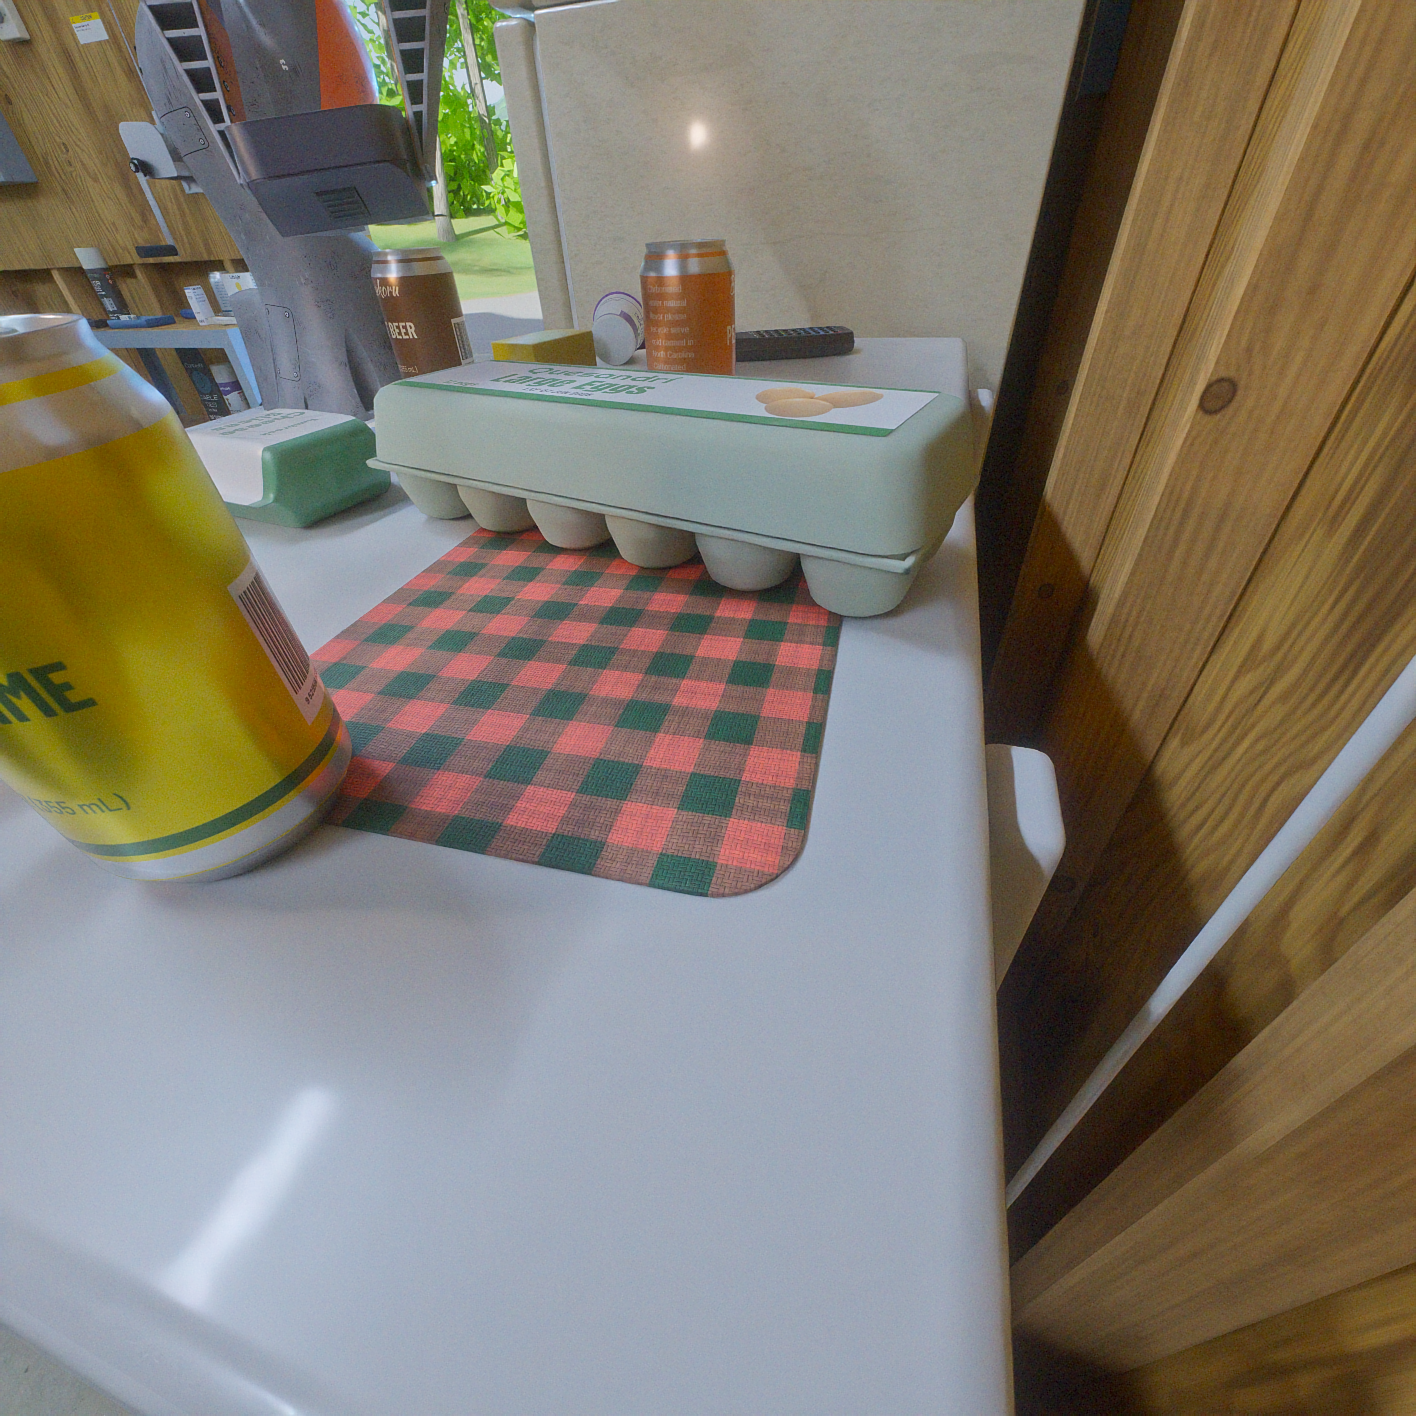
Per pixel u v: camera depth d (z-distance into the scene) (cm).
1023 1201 75.0
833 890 15.7
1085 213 98.5
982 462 92.7
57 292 235.2
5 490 10.4
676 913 15.4
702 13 73.5
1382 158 35.3
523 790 18.7
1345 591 39.3
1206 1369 40.4
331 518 38.2
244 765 14.9
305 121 26.7
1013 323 81.9
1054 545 90.8
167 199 189.9
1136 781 63.6
